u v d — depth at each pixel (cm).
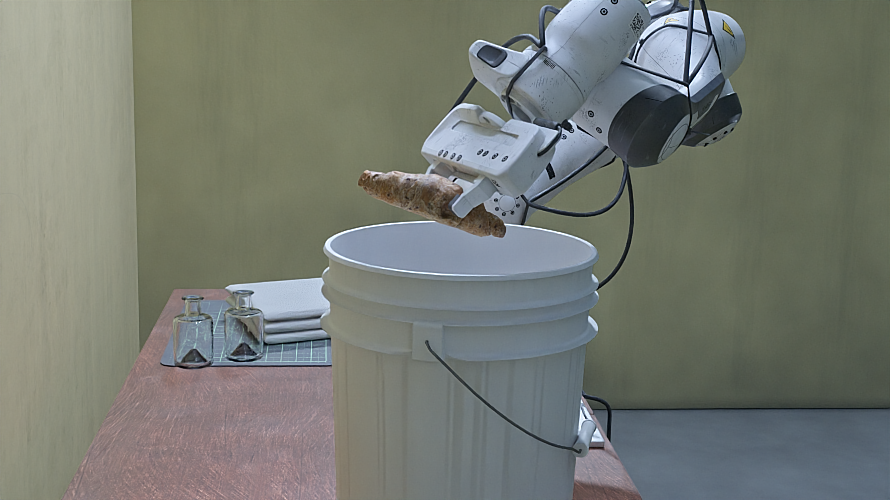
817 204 439.3
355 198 424.8
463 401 136.4
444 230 161.9
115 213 259.6
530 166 135.7
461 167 142.3
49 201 195.9
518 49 419.8
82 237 223.4
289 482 172.2
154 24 408.1
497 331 135.1
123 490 168.3
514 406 137.8
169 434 188.8
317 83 416.2
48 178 195.1
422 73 418.6
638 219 434.8
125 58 272.2
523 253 160.1
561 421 142.8
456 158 143.6
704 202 435.6
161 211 420.0
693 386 448.5
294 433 190.4
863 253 444.3
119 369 266.1
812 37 427.6
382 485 141.3
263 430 191.4
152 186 418.2
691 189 434.3
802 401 453.2
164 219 420.6
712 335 445.4
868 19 428.1
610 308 440.2
